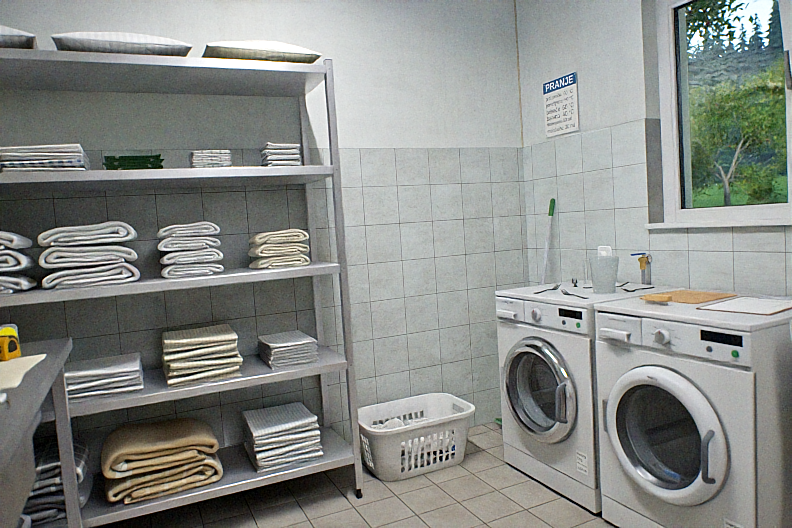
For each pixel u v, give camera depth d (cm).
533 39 318.1
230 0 262.8
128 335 248.8
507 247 332.2
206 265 231.3
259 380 228.6
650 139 256.3
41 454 213.8
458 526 220.6
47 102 233.5
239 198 266.9
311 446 245.4
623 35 261.6
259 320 272.9
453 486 254.5
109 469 213.5
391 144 299.7
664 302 196.8
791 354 164.9
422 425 261.5
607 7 268.5
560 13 297.1
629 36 258.6
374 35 293.5
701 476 164.6
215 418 265.7
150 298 252.1
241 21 265.2
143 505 212.2
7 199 228.1
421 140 307.0
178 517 242.0
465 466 274.4
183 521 238.3
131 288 207.7
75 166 206.4
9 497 103.1
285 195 276.1
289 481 270.7
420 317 309.6
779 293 207.2
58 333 237.4
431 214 310.2
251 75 231.7
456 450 275.0
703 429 167.4
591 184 287.4
